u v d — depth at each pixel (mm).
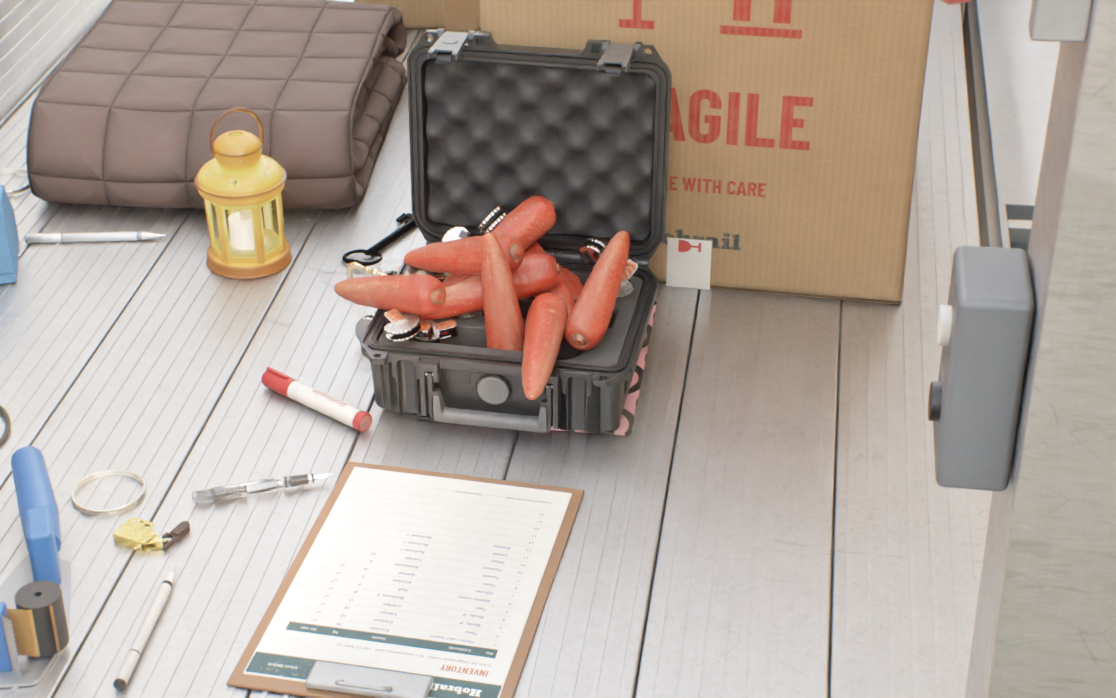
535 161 1947
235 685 1527
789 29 1900
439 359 1805
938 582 1635
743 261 2046
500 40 1969
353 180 2196
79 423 1859
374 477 1766
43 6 2574
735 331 1997
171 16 2458
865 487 1755
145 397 1899
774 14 1895
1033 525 1109
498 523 1702
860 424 1844
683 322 2015
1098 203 997
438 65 1921
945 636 1575
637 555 1670
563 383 1790
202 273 2116
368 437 1831
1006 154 2350
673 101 1965
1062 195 999
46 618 1533
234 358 1961
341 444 1823
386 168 2340
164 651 1568
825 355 1952
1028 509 1103
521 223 1895
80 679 1540
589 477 1772
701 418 1856
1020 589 1134
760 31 1907
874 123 1933
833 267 2028
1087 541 1109
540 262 1845
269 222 2155
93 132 2210
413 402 1850
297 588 1626
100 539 1699
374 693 1504
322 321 2021
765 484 1760
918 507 1728
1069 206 1000
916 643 1565
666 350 1966
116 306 2055
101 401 1893
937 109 2470
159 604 1604
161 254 2160
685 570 1651
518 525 1699
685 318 2022
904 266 2101
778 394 1892
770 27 1903
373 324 1868
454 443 1823
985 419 1102
